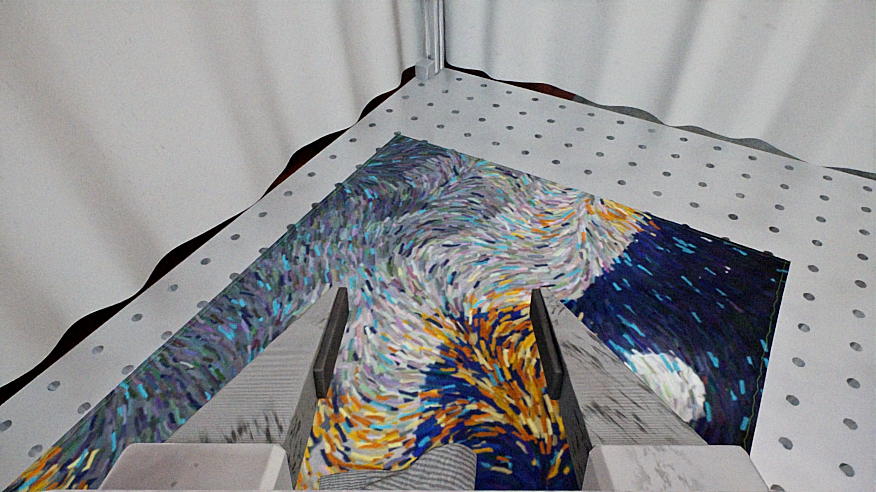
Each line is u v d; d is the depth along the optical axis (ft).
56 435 1.709
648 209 2.416
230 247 2.288
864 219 2.349
